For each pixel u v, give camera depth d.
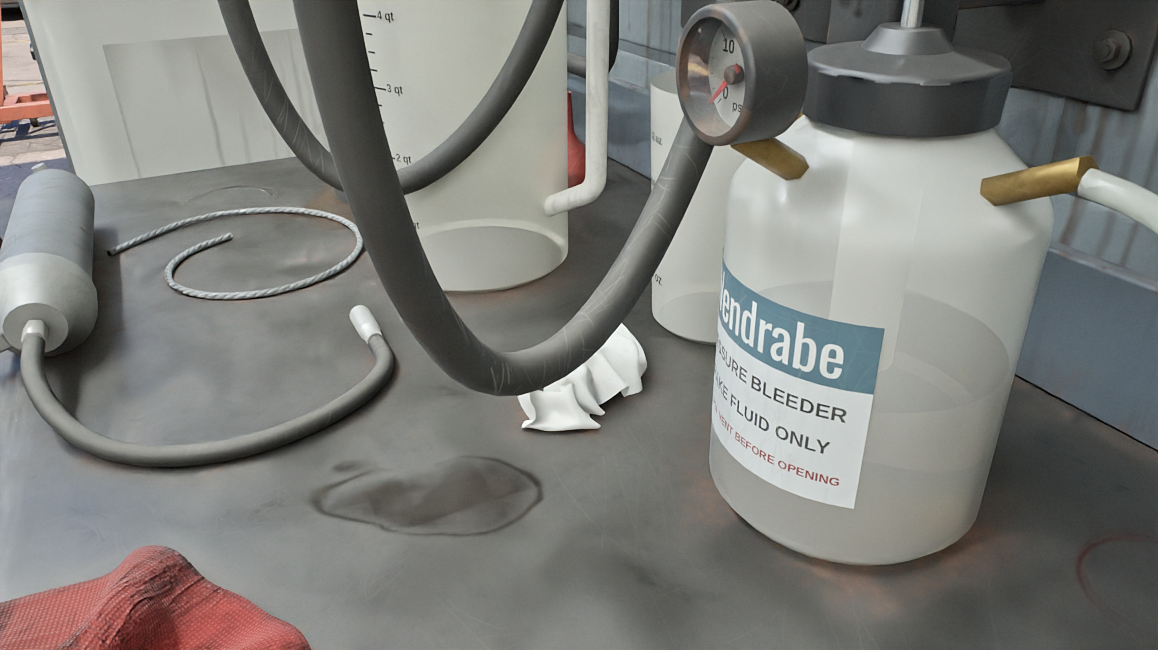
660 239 0.392
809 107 0.348
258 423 0.508
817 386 0.352
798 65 0.293
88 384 0.551
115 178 1.000
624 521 0.426
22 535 0.424
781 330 0.353
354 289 0.673
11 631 0.365
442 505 0.438
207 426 0.506
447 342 0.322
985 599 0.377
